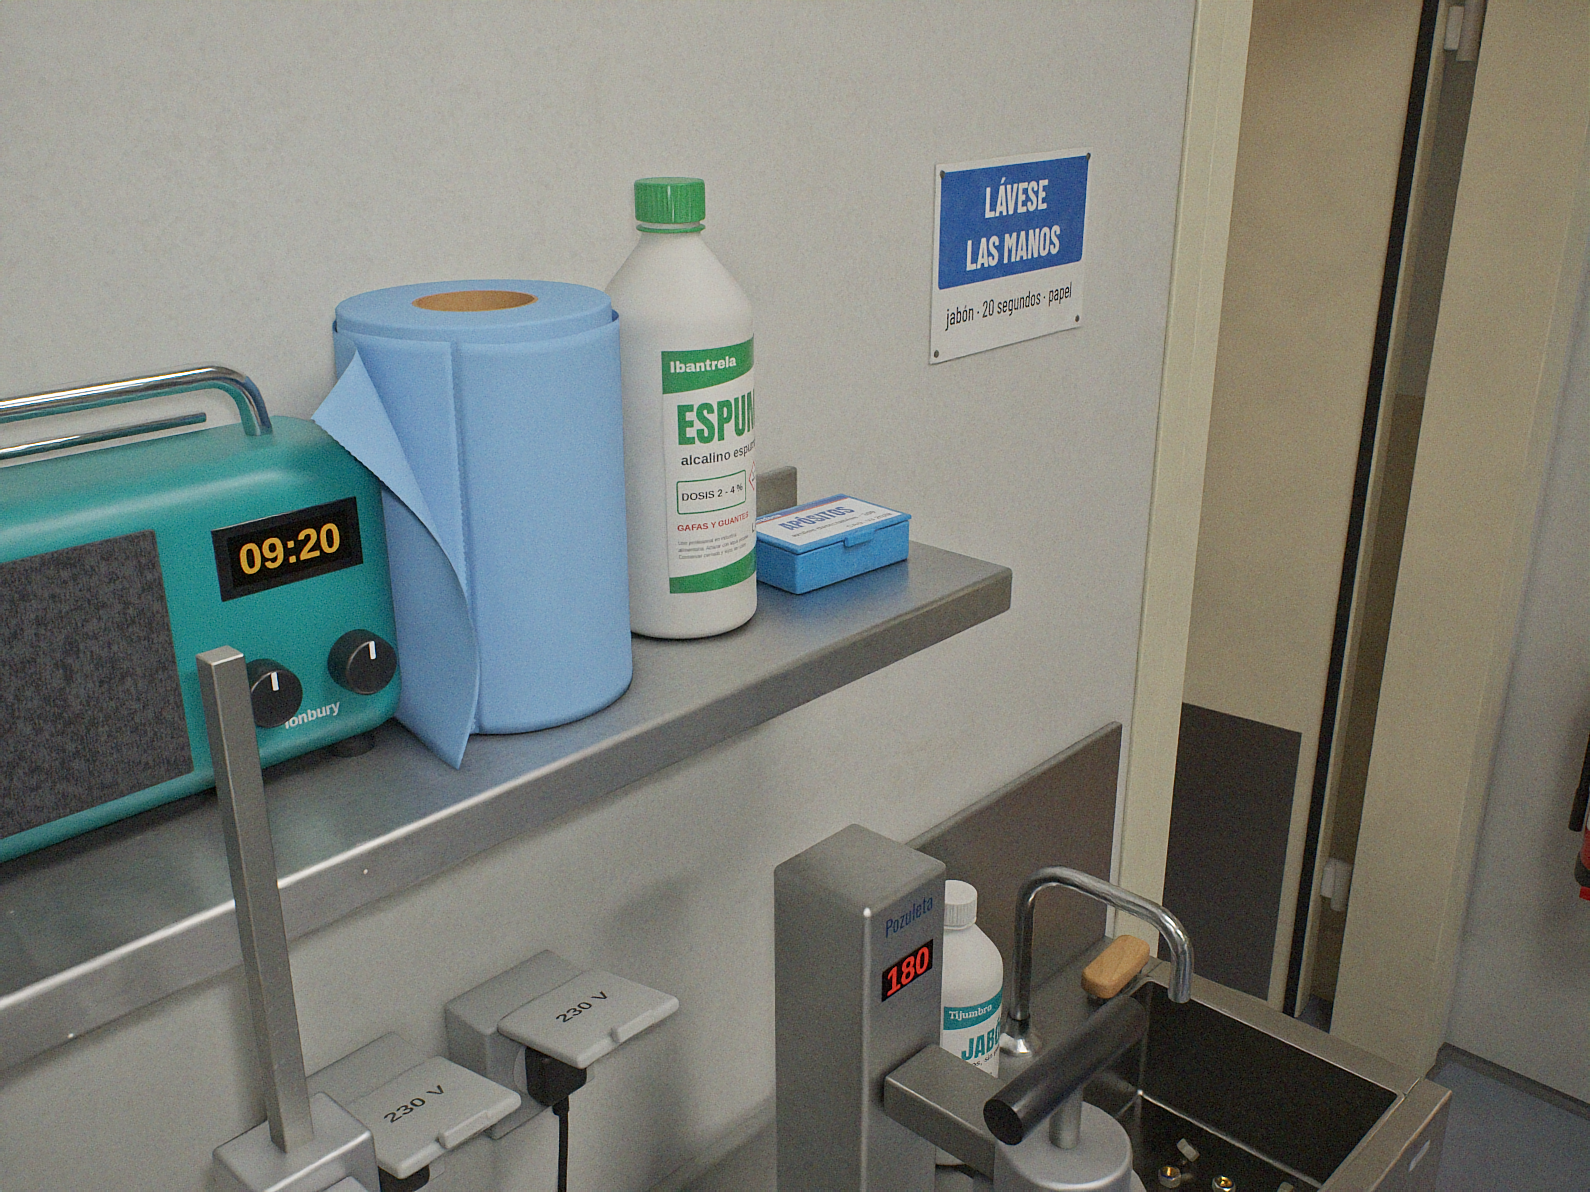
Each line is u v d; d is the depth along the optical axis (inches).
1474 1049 109.43
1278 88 94.70
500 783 27.32
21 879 24.37
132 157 27.48
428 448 27.06
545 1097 37.74
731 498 32.67
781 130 39.16
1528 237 86.92
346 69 30.05
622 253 36.31
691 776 42.83
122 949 22.58
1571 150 84.26
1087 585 56.56
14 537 22.50
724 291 31.45
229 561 24.90
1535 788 101.22
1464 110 92.97
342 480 26.09
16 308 26.68
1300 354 98.75
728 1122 48.26
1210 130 54.42
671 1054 45.28
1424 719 98.95
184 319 28.90
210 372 25.42
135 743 24.47
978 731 53.48
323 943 34.90
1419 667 98.23
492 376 26.51
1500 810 103.27
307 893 24.67
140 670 24.22
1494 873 104.78
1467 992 108.58
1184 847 114.94
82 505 23.25
